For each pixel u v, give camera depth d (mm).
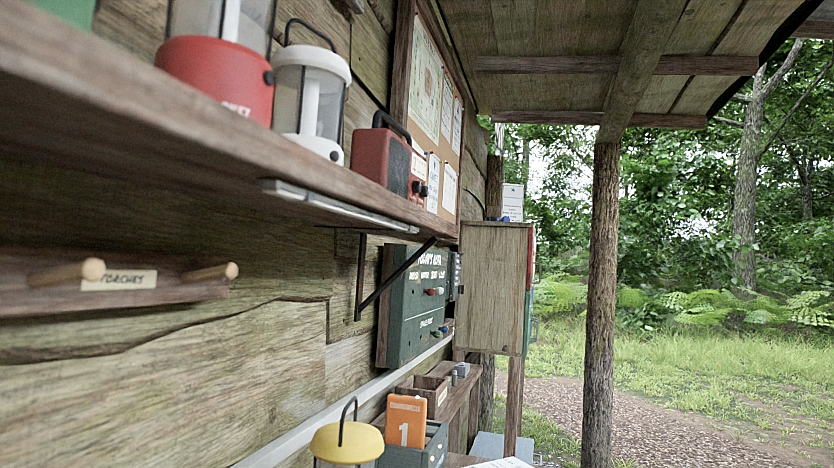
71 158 320
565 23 1919
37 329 367
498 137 13038
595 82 2416
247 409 650
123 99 202
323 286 855
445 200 1644
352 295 1000
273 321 719
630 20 1853
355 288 1016
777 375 5931
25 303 329
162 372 507
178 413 527
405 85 1111
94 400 427
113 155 299
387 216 591
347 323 970
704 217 22083
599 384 2566
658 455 3164
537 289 9948
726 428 3828
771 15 1697
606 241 2620
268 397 700
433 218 766
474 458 927
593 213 2693
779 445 3472
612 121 2382
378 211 538
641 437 3504
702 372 6034
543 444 3253
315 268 827
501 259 1878
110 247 434
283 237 728
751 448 3380
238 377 633
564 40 2051
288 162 334
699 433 3670
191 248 536
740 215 10664
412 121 1219
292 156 339
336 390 941
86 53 184
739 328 10418
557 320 10440
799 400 4862
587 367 2618
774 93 18463
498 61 2225
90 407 423
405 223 679
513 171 21731
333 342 921
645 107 2631
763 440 3569
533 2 1813
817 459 3221
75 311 369
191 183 407
